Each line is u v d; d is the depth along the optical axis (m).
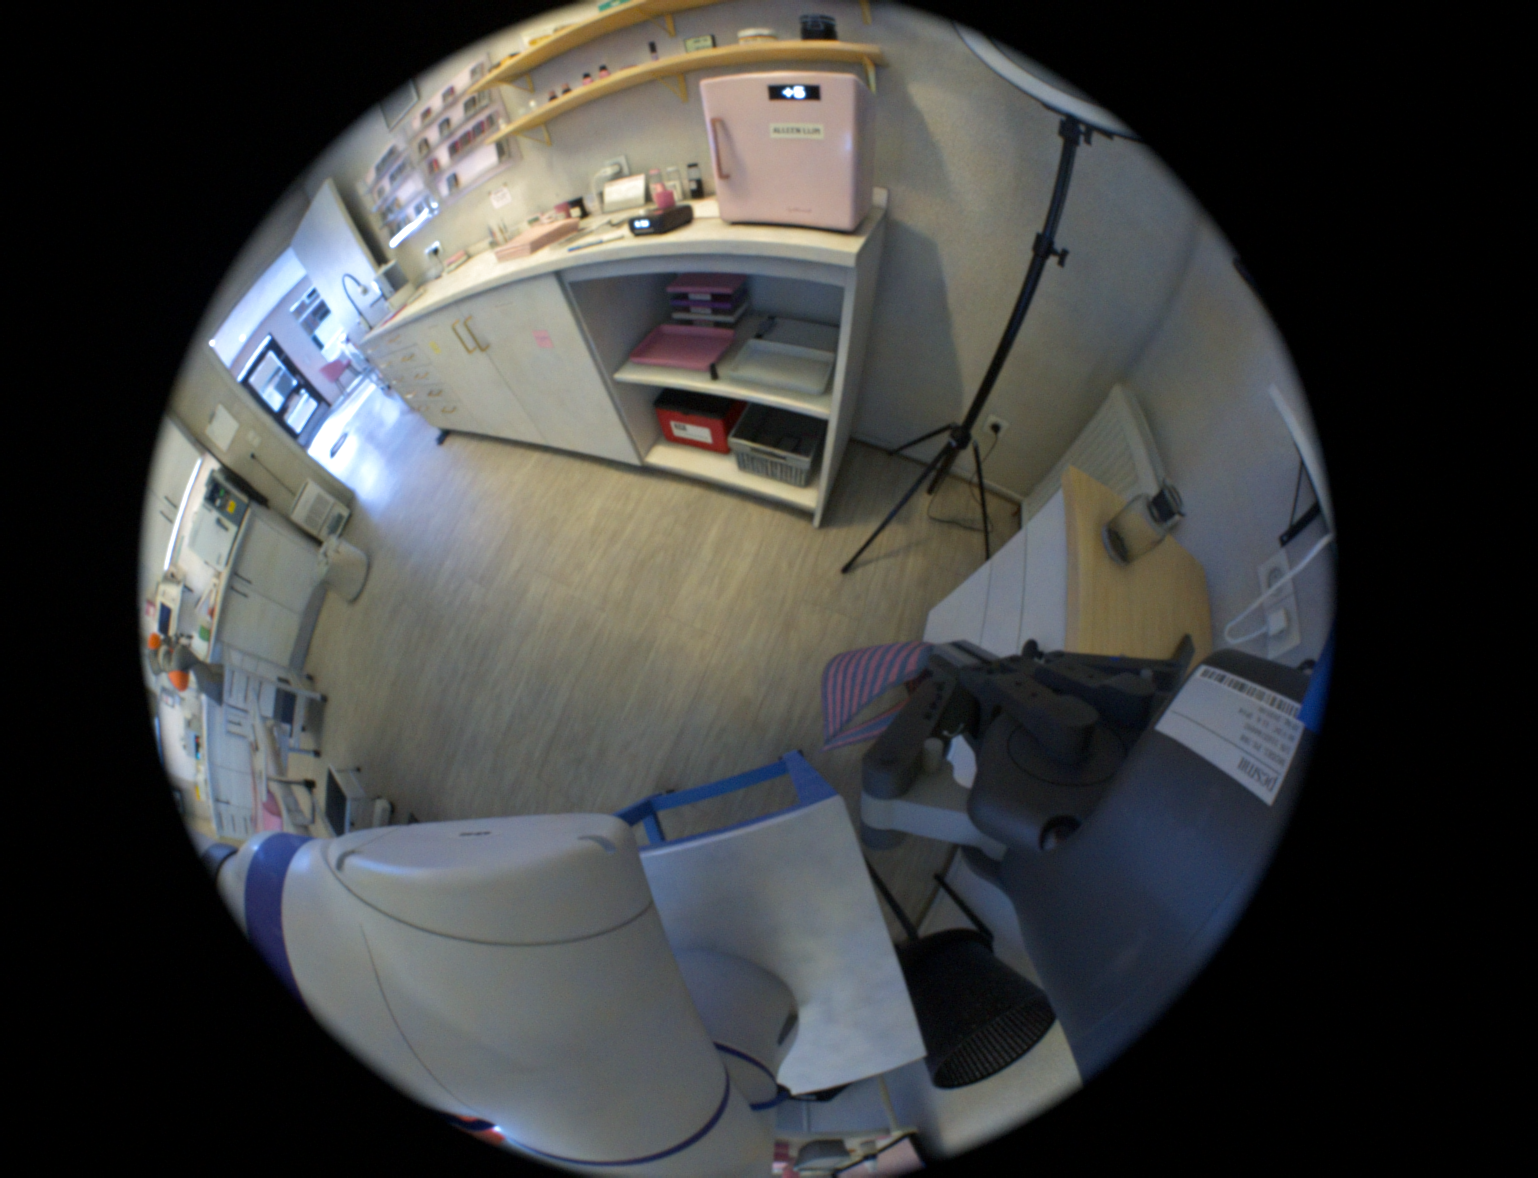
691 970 0.205
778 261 0.463
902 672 0.170
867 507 1.238
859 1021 0.182
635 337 0.923
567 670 1.127
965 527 1.173
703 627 1.139
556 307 0.665
